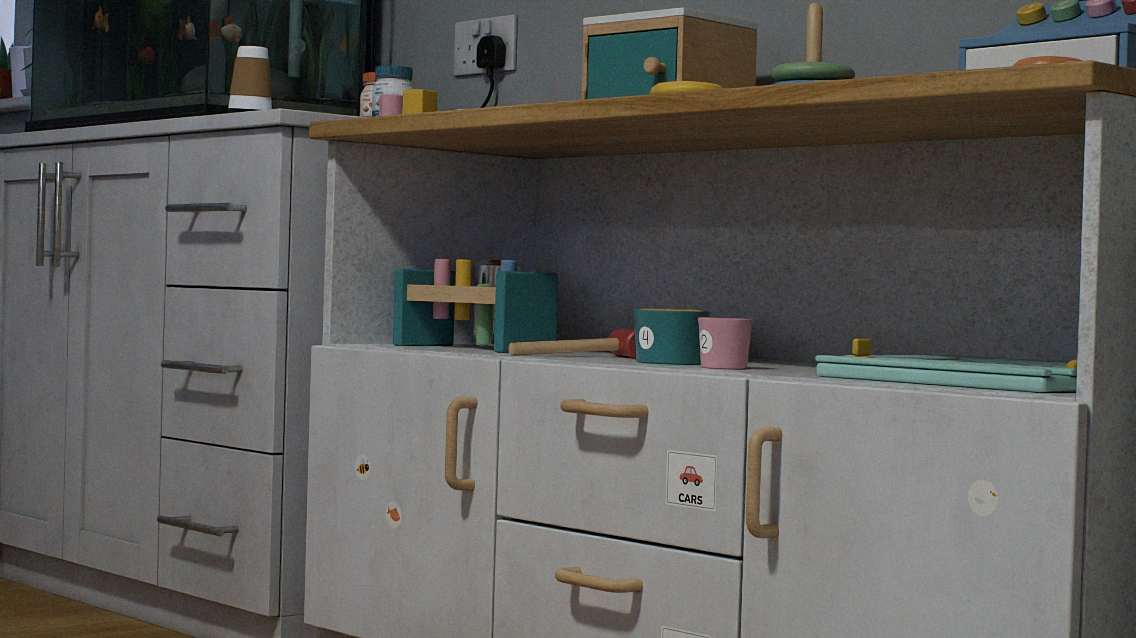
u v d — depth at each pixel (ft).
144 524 9.340
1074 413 5.438
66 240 9.986
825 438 6.132
